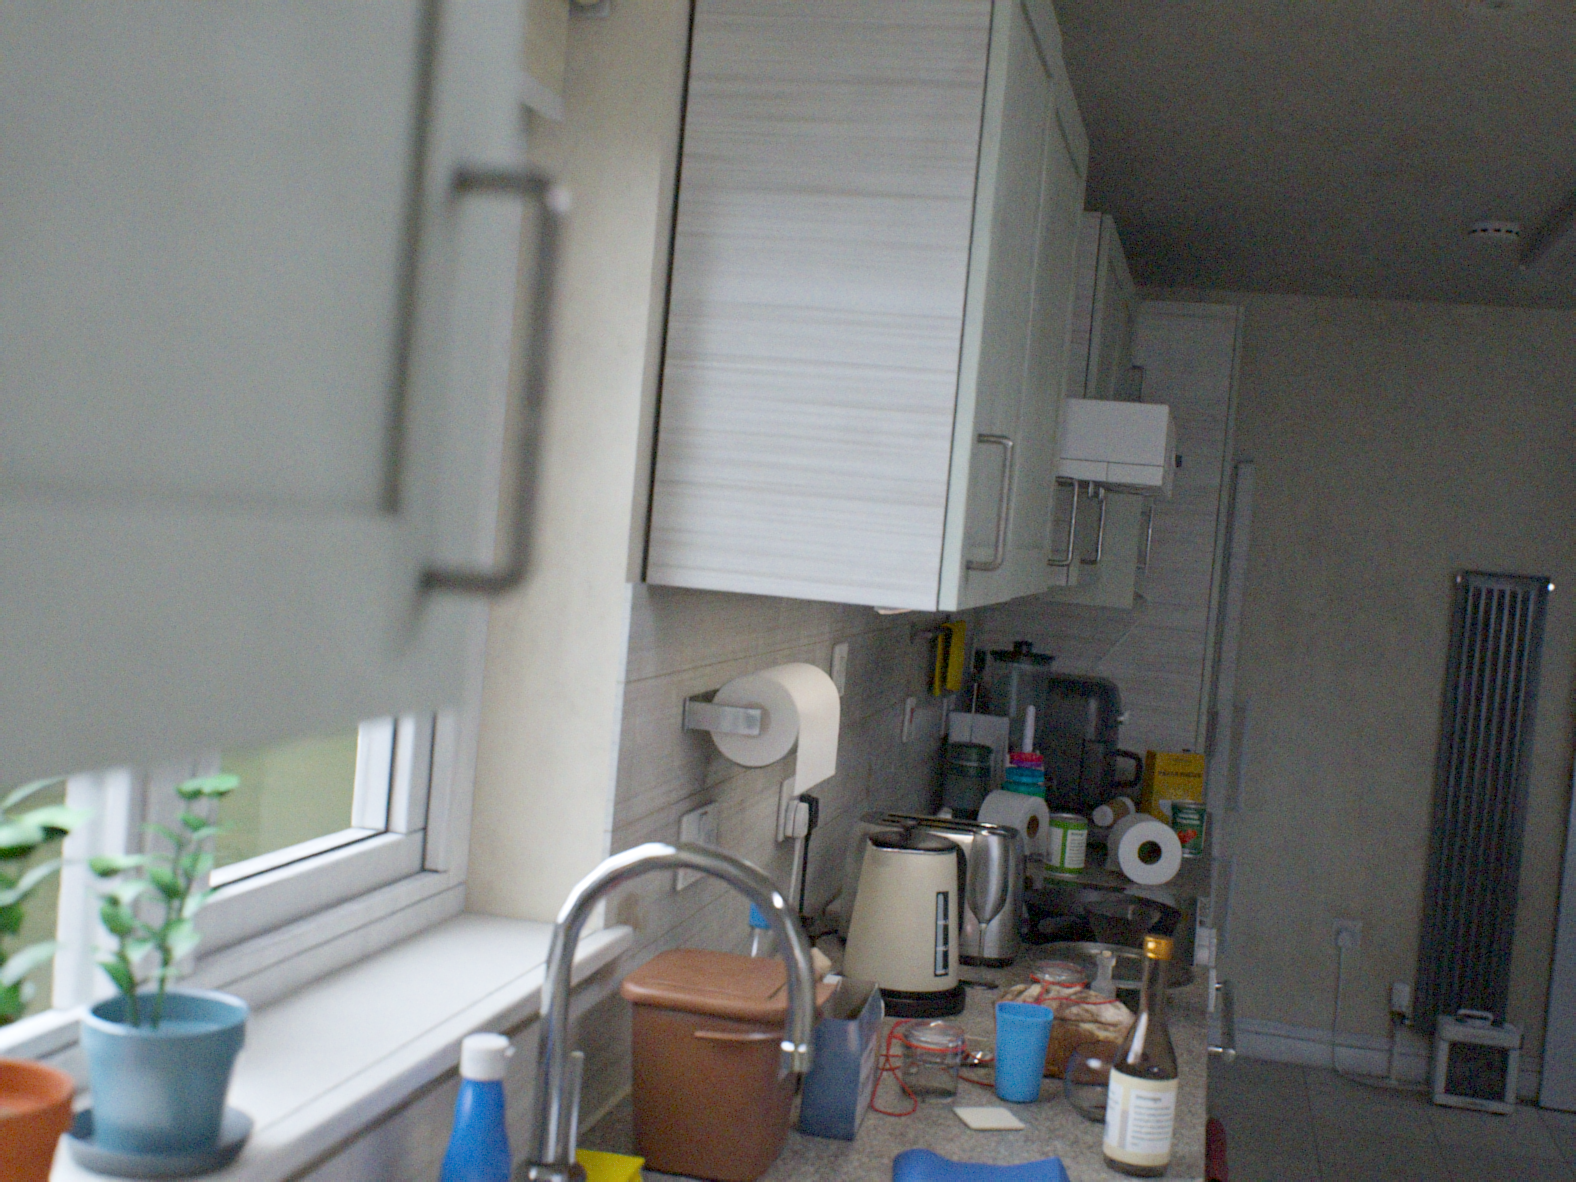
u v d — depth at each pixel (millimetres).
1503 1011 5563
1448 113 3327
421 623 603
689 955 1885
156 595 451
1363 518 5693
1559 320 5560
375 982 1610
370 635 567
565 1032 1510
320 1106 1279
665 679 2017
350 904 1676
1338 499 5708
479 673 1892
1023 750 3907
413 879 1806
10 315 398
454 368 609
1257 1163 4772
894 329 1853
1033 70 2102
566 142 1879
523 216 1890
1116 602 4085
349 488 560
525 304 1891
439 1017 1520
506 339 1878
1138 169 4055
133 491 449
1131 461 2893
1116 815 4210
